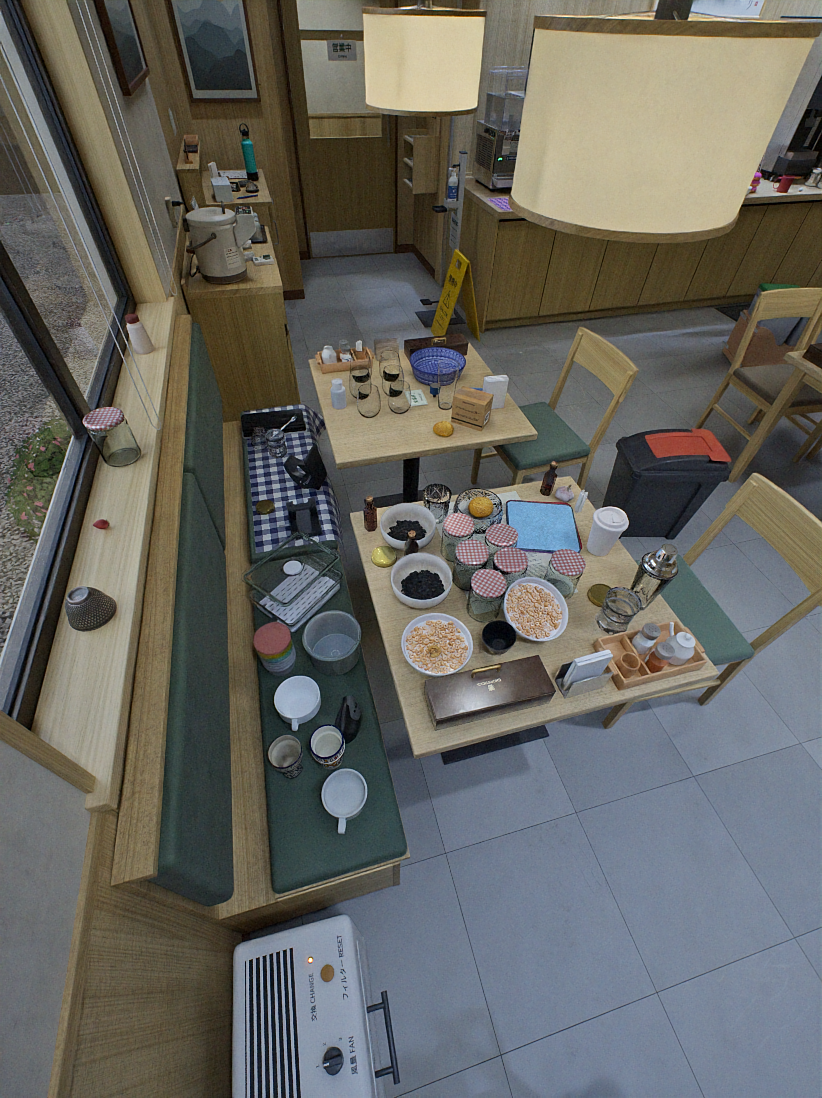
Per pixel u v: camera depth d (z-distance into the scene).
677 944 1.382
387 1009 0.972
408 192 4.845
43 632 0.841
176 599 1.079
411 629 1.167
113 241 1.671
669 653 1.087
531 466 2.158
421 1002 1.292
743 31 0.460
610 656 1.041
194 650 1.057
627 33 0.477
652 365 3.652
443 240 4.325
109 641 0.863
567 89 0.537
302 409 2.365
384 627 1.222
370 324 4.037
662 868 1.503
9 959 0.501
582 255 3.713
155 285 1.795
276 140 3.547
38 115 1.433
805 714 1.844
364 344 3.797
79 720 0.768
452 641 1.146
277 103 3.408
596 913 1.426
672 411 3.234
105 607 0.883
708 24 0.456
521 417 1.864
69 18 1.307
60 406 1.147
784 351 3.463
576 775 1.681
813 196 3.822
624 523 1.299
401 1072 1.207
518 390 3.378
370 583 1.314
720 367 3.649
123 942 0.720
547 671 1.149
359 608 2.131
